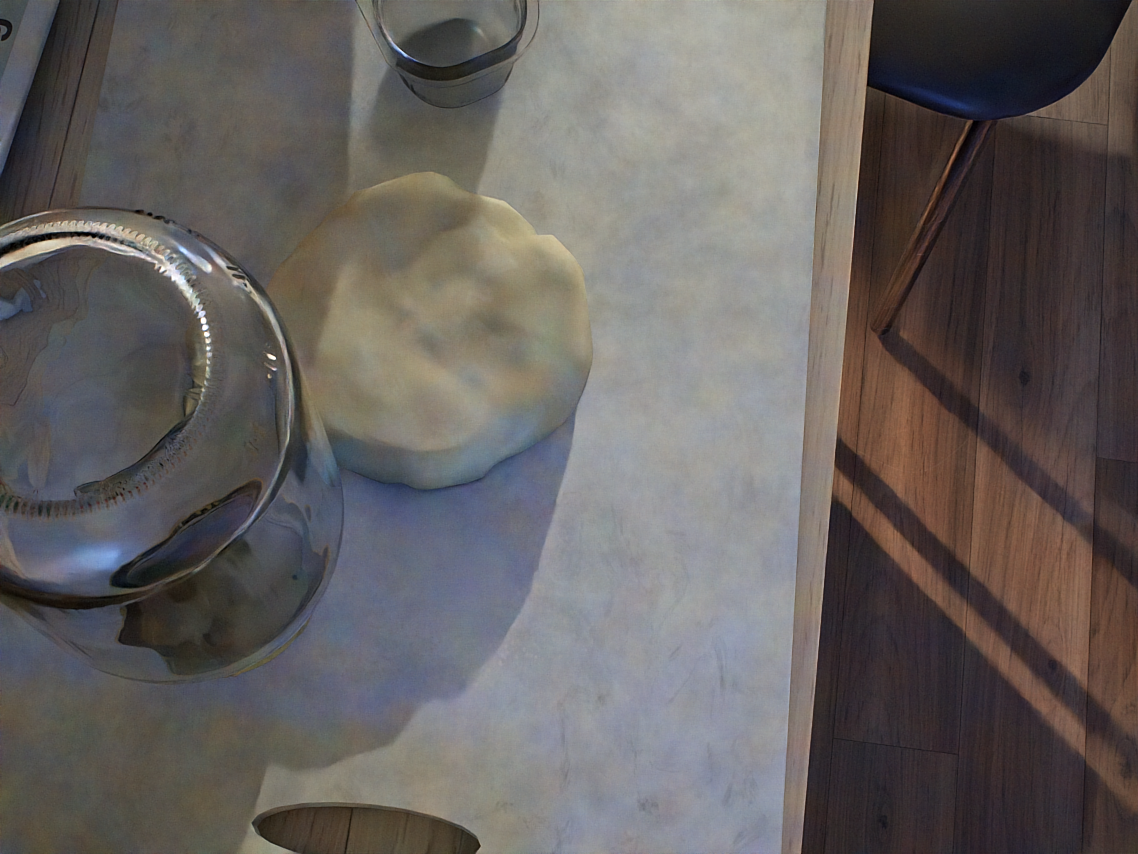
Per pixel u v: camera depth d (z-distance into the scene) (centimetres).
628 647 52.4
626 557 53.2
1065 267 158.8
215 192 57.2
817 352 56.5
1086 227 160.0
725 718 51.7
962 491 152.2
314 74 58.5
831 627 148.5
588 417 54.7
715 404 54.8
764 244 56.5
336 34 59.0
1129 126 163.2
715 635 52.5
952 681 146.9
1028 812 143.5
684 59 58.6
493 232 54.3
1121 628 148.3
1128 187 161.2
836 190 58.3
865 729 145.7
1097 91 164.4
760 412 54.7
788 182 57.2
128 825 50.8
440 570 53.2
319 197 57.1
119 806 51.0
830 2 60.6
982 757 144.9
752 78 58.4
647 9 59.3
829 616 148.8
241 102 58.2
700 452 54.3
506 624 52.6
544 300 53.4
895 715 146.1
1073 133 163.0
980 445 153.5
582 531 53.5
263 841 50.6
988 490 152.2
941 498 152.0
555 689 52.0
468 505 53.8
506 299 53.3
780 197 57.0
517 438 52.6
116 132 57.9
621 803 50.9
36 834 50.7
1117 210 160.5
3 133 57.1
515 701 51.9
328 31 59.1
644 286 56.1
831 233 57.8
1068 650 147.7
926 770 144.6
